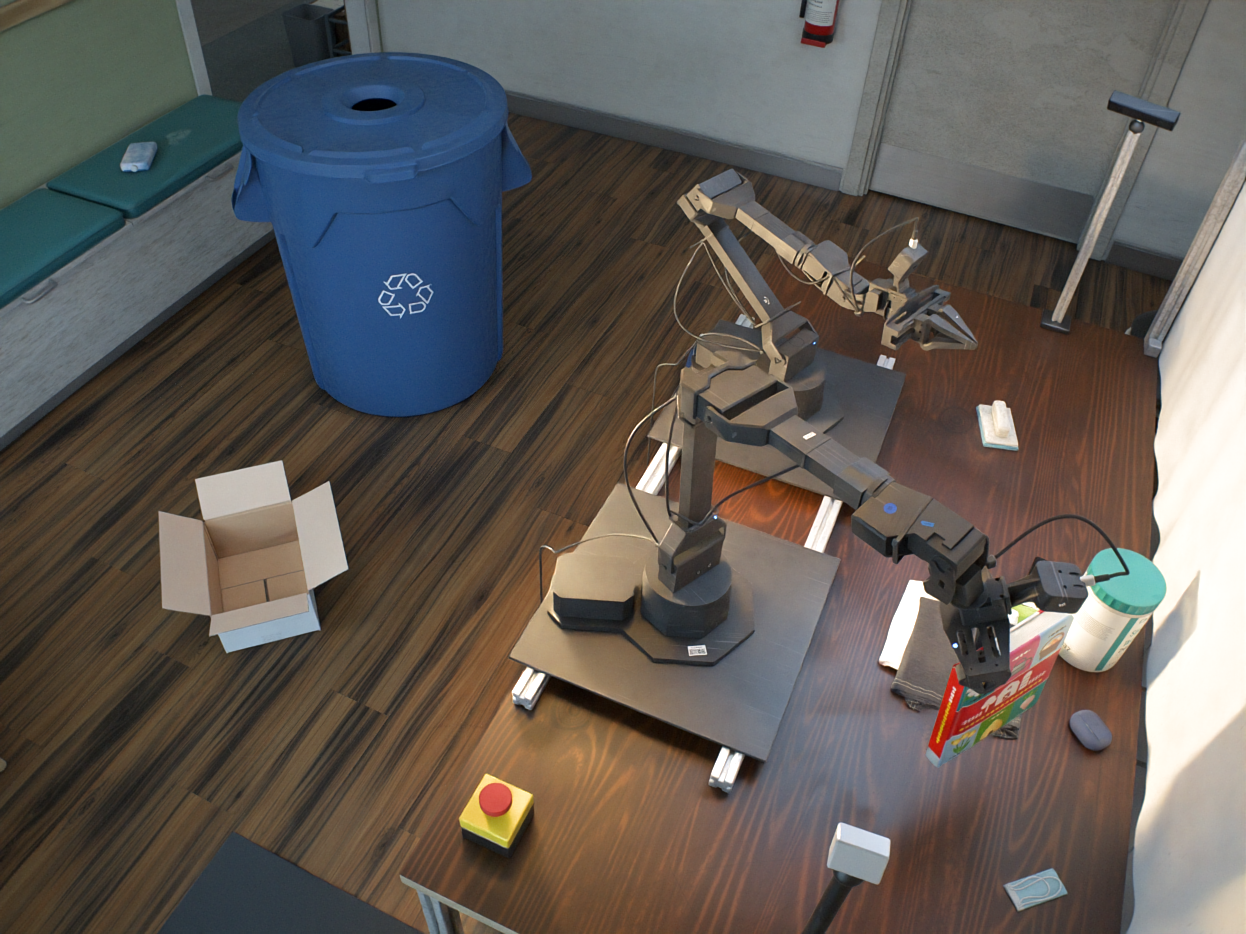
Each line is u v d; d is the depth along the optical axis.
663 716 1.288
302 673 2.224
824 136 3.805
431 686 2.213
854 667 1.395
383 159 2.232
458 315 2.677
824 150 3.843
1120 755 1.300
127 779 2.015
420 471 2.703
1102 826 1.225
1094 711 1.350
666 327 3.216
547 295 3.324
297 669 2.231
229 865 1.890
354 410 2.875
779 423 1.049
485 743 1.290
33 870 1.862
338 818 1.978
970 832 1.218
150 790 2.000
